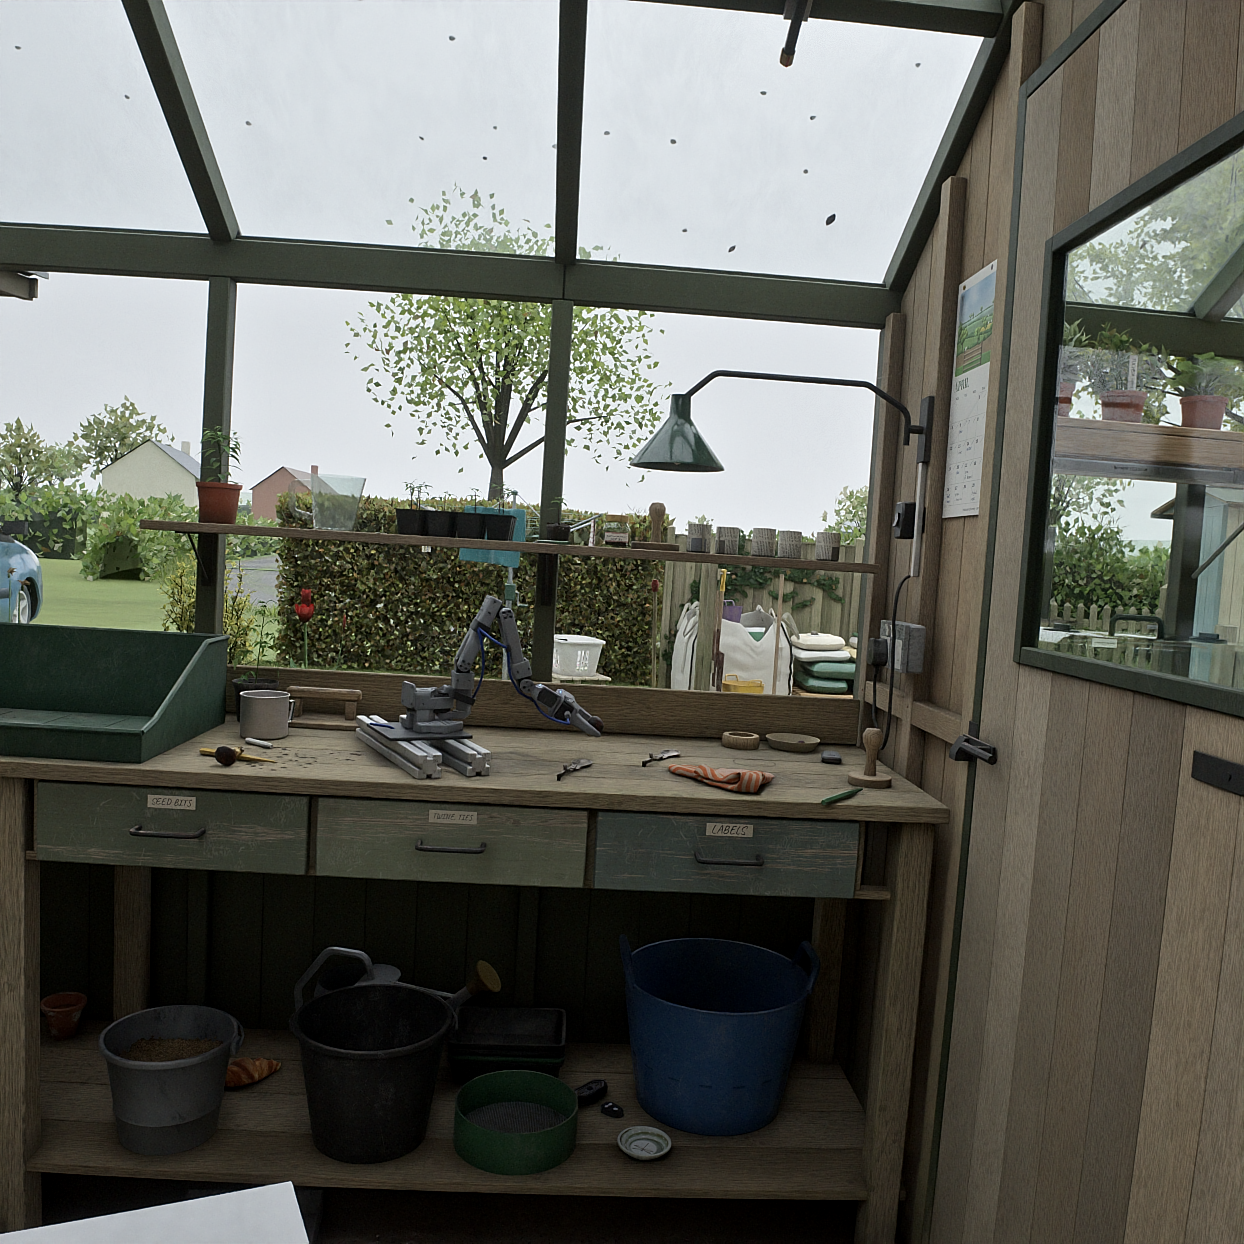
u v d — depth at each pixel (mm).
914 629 1828
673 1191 1702
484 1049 1985
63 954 2211
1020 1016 1367
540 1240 1836
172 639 1985
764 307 2173
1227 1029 939
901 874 1682
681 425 1820
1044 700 1359
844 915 2163
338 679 2128
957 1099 1557
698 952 2161
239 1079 1919
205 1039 1826
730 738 2077
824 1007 2175
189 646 1988
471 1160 1730
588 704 2162
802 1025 2317
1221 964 957
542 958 2272
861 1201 1753
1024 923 1375
